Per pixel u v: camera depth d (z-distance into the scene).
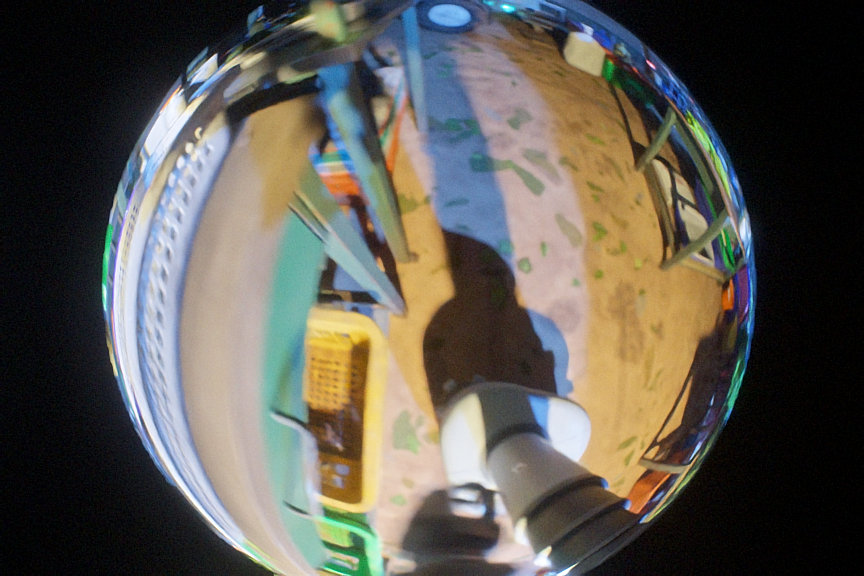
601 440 0.751
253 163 0.135
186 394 0.100
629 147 1.083
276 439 0.176
